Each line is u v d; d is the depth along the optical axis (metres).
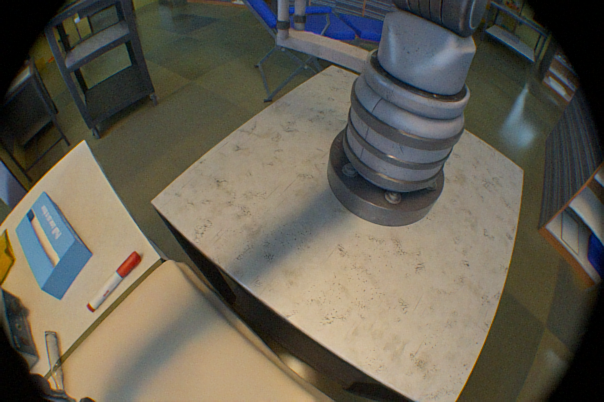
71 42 3.444
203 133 1.656
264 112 0.578
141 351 0.333
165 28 2.935
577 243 1.141
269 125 0.554
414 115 0.290
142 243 0.428
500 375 0.884
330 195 0.463
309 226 0.431
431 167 0.343
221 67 2.127
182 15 3.242
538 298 1.072
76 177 0.510
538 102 2.282
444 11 0.188
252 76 2.022
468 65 0.238
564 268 1.153
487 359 0.940
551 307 1.031
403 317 0.355
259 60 2.180
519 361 0.903
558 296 1.059
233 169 0.490
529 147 1.745
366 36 1.561
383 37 0.266
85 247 0.393
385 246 0.414
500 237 0.421
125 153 1.583
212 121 1.718
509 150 1.689
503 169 0.515
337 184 0.436
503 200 0.467
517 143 1.751
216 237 0.419
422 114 0.281
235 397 0.309
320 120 0.565
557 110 2.297
